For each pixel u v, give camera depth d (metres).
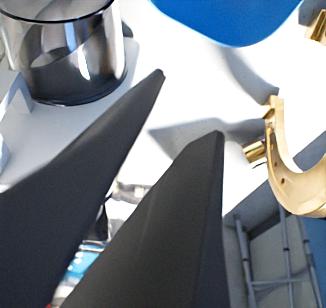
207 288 0.058
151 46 0.263
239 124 0.320
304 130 0.319
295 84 0.279
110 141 0.054
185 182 0.078
